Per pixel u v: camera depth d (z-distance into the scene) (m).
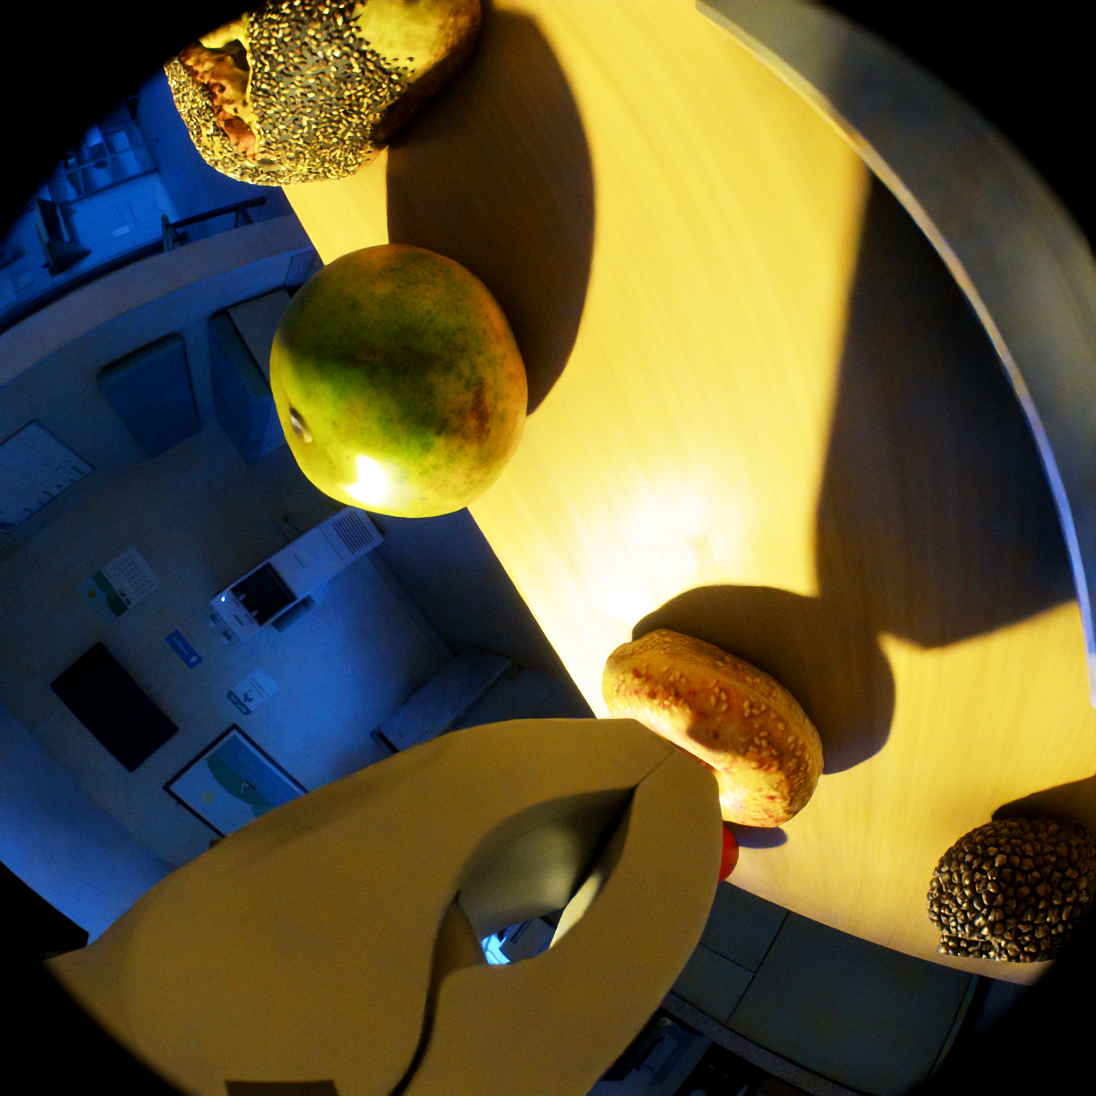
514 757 0.082
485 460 0.105
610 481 0.128
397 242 0.117
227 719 2.331
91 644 1.815
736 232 0.064
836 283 0.059
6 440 0.845
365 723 2.933
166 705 2.092
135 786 1.915
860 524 0.084
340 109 0.063
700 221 0.067
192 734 2.182
